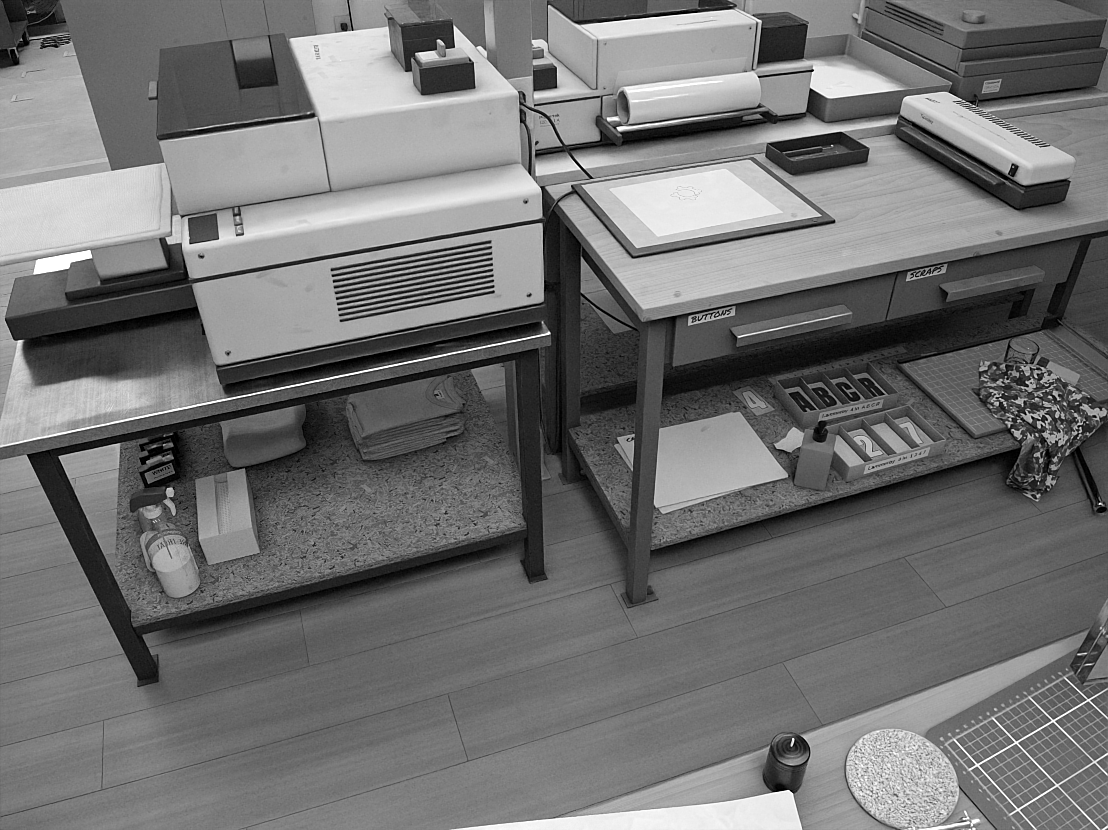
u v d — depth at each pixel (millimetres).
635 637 2173
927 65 2542
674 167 2161
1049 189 1962
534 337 1835
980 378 2596
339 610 2247
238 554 2110
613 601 2261
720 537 2426
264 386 1714
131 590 2040
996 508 2494
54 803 1842
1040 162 1919
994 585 2278
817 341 2800
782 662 2110
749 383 2626
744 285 1728
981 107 2480
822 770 819
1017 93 2518
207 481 2199
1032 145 1990
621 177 2099
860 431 2416
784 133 2326
